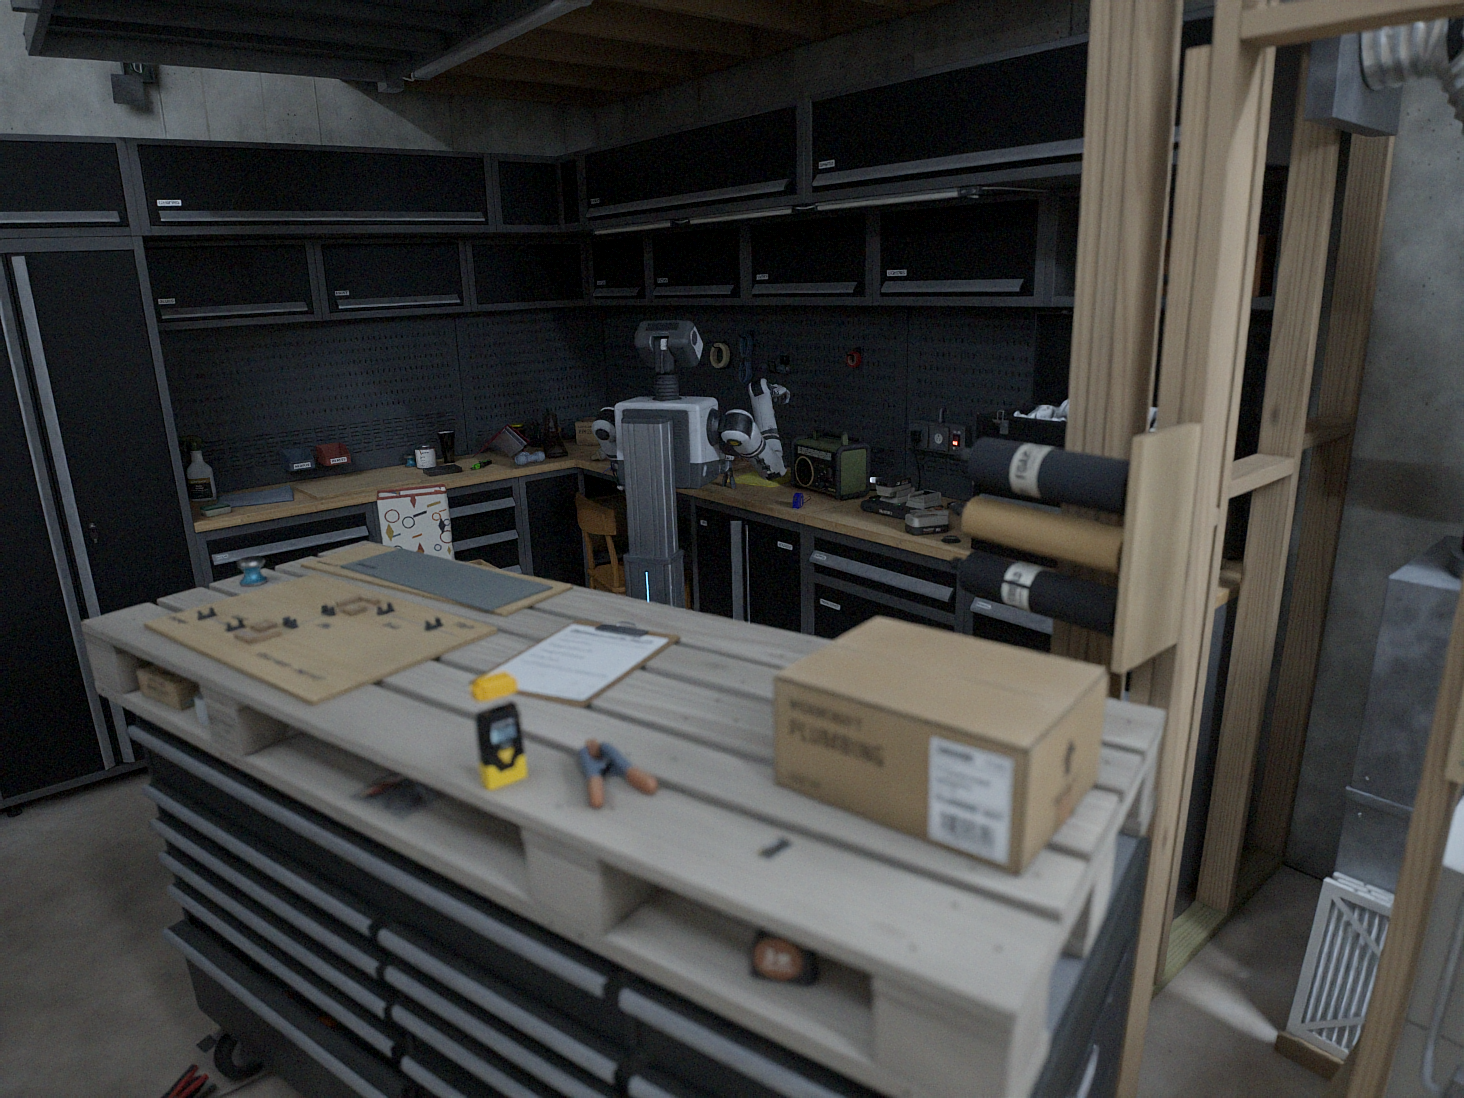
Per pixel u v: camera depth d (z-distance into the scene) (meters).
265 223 3.338
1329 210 1.995
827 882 0.996
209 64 3.029
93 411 3.112
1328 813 2.626
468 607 1.888
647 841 1.081
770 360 3.968
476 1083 1.445
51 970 2.454
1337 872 2.063
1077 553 1.503
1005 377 3.093
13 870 2.902
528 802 1.171
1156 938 1.765
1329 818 2.626
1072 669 1.130
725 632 1.717
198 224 3.202
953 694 1.075
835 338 3.653
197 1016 2.292
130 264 3.096
